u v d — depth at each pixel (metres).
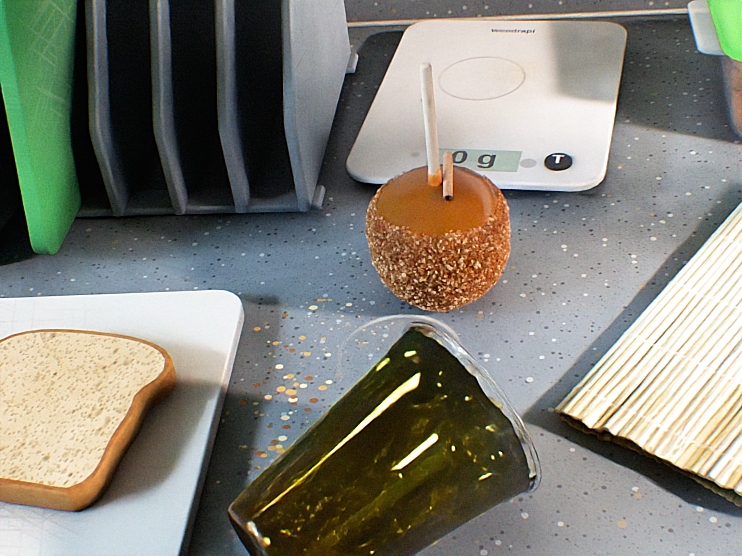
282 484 0.527
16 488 0.602
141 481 0.614
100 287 0.763
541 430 0.627
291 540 0.514
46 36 0.724
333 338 0.701
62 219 0.784
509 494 0.554
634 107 0.860
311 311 0.722
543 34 0.921
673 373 0.635
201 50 0.847
